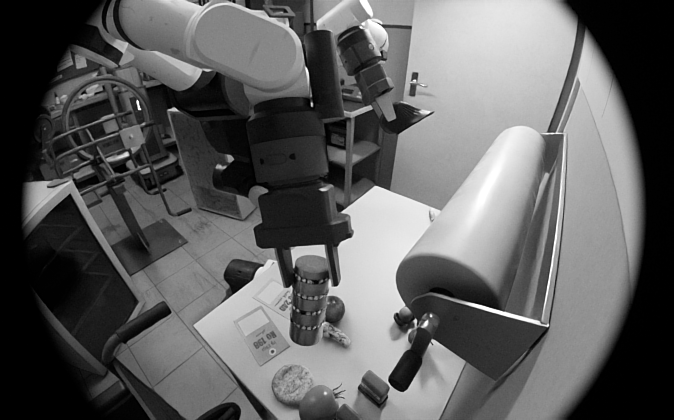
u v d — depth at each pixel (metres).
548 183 0.542
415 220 0.872
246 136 0.747
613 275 0.117
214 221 2.166
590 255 0.164
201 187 2.114
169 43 0.264
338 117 0.297
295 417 0.435
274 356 0.522
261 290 0.650
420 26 1.501
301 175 0.280
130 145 1.407
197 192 2.171
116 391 0.521
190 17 0.253
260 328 0.570
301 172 0.279
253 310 0.605
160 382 1.173
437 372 0.495
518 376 0.191
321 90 0.289
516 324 0.196
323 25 0.589
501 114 1.441
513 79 1.319
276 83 0.250
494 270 0.240
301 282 0.334
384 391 0.421
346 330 0.570
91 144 1.250
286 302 0.624
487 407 0.223
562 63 1.132
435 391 0.467
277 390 0.460
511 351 0.211
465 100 1.538
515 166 0.391
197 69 0.462
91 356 1.079
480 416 0.227
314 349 0.536
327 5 1.911
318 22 0.596
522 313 0.283
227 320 0.585
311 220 0.303
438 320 0.247
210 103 0.553
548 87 1.226
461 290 0.251
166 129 3.372
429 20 1.452
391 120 0.616
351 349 0.537
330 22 0.579
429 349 0.534
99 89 2.364
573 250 0.206
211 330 0.564
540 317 0.189
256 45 0.240
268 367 0.505
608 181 0.178
